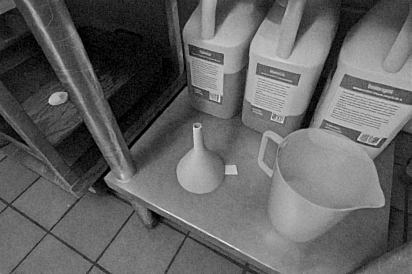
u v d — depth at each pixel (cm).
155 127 54.9
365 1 55.6
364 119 41.1
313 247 38.1
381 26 35.5
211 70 46.9
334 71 39.9
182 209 42.6
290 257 37.3
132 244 63.3
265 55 39.8
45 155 46.4
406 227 64.1
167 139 52.5
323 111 44.6
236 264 59.7
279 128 49.0
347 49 37.7
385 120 39.5
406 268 23.3
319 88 61.7
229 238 39.3
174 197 44.0
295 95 42.2
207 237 41.2
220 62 44.7
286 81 40.9
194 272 58.8
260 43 40.7
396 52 32.9
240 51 43.5
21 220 68.1
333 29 40.1
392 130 40.5
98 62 89.0
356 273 32.2
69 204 70.7
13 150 65.1
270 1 65.2
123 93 67.6
